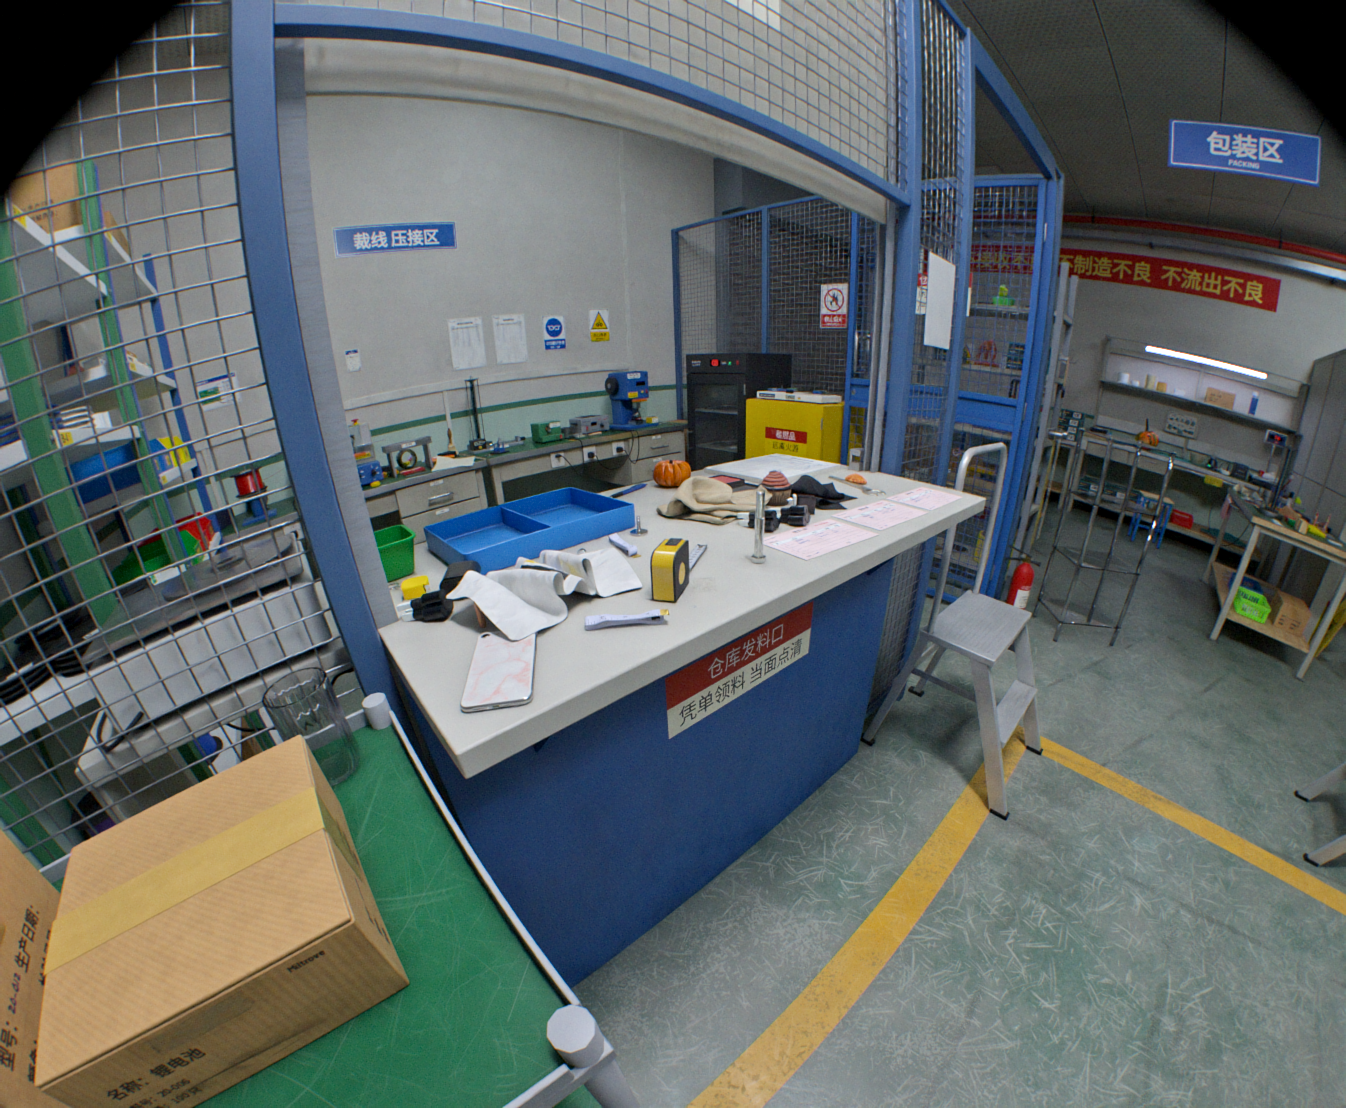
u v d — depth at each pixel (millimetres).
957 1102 767
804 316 4314
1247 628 2390
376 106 1588
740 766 1140
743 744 1111
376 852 365
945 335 1153
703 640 539
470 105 1875
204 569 484
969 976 997
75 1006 145
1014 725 1385
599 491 3691
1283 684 1854
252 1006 197
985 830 1356
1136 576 2001
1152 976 892
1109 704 1818
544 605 584
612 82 426
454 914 324
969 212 1017
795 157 676
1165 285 3189
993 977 985
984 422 2055
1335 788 1230
